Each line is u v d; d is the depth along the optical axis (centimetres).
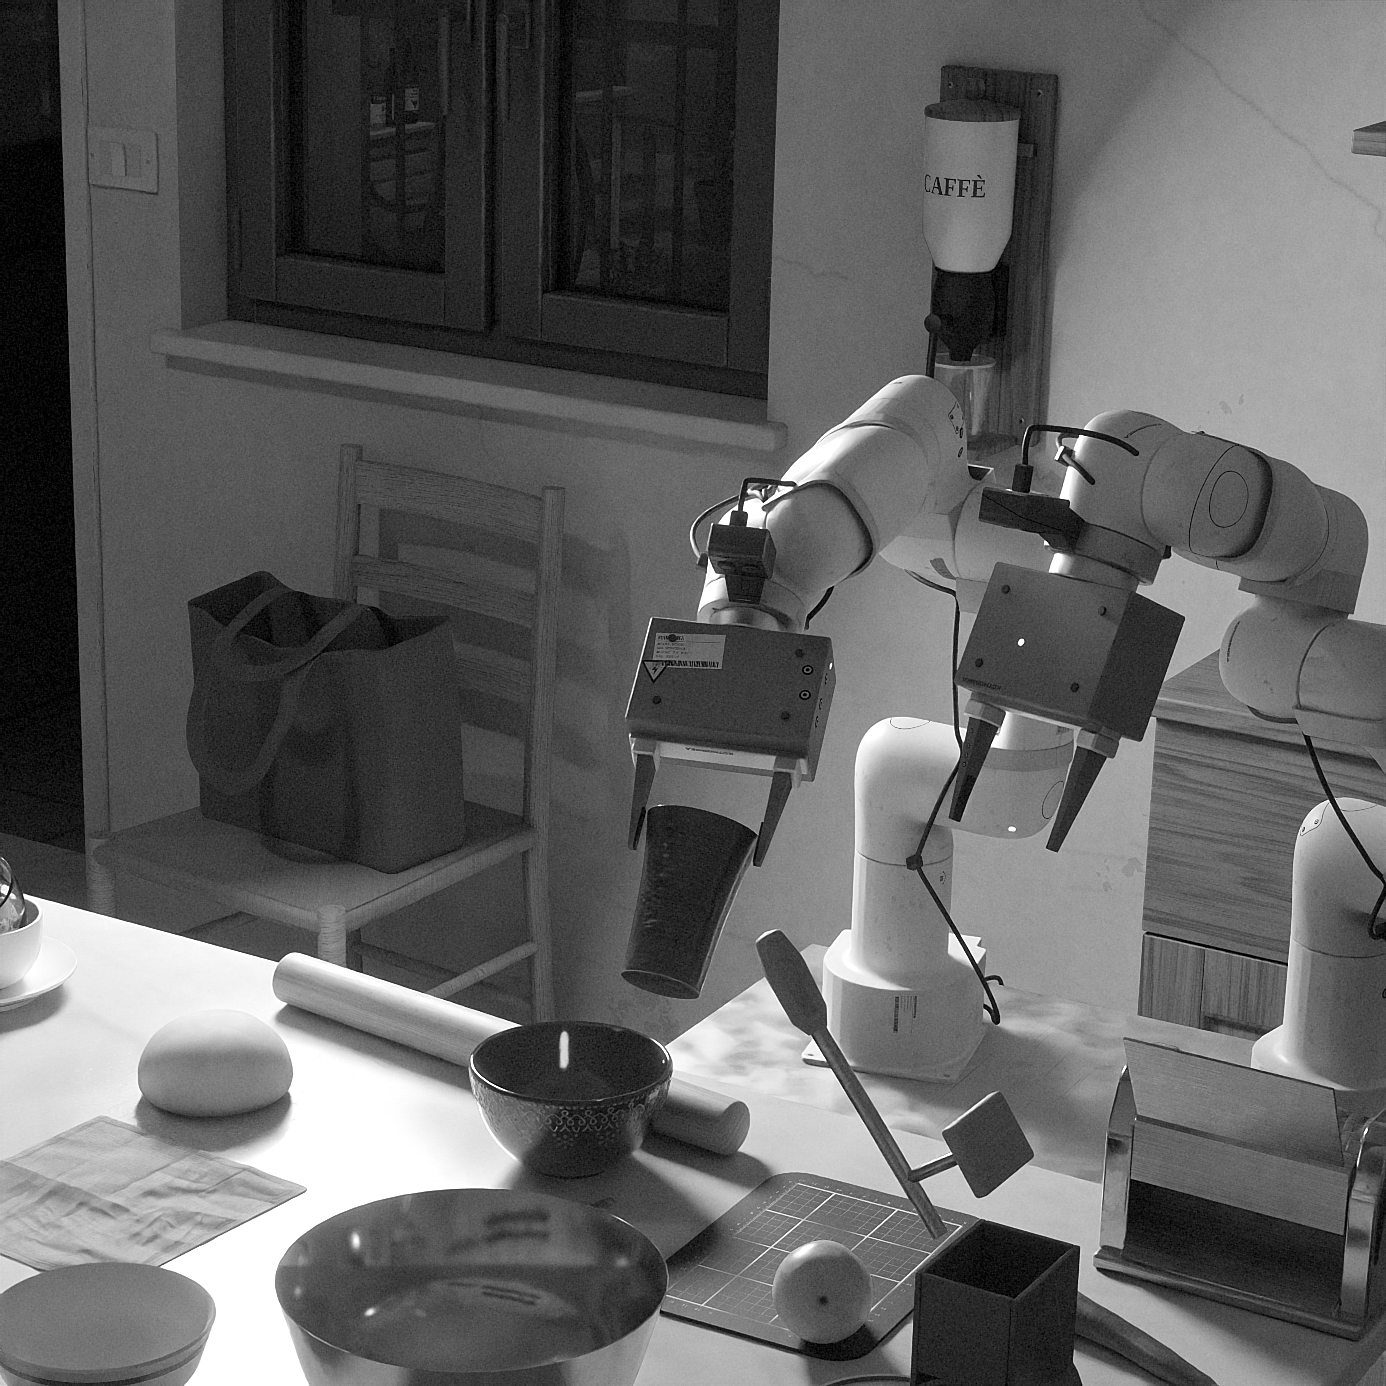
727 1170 243.0
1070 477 220.4
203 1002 270.8
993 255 366.1
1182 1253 226.8
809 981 183.2
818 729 233.5
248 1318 219.7
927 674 393.6
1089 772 216.3
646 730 233.1
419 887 393.6
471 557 424.7
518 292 419.7
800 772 231.9
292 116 436.0
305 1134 247.1
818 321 389.6
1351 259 353.6
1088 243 369.1
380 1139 246.6
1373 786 325.9
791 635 234.6
